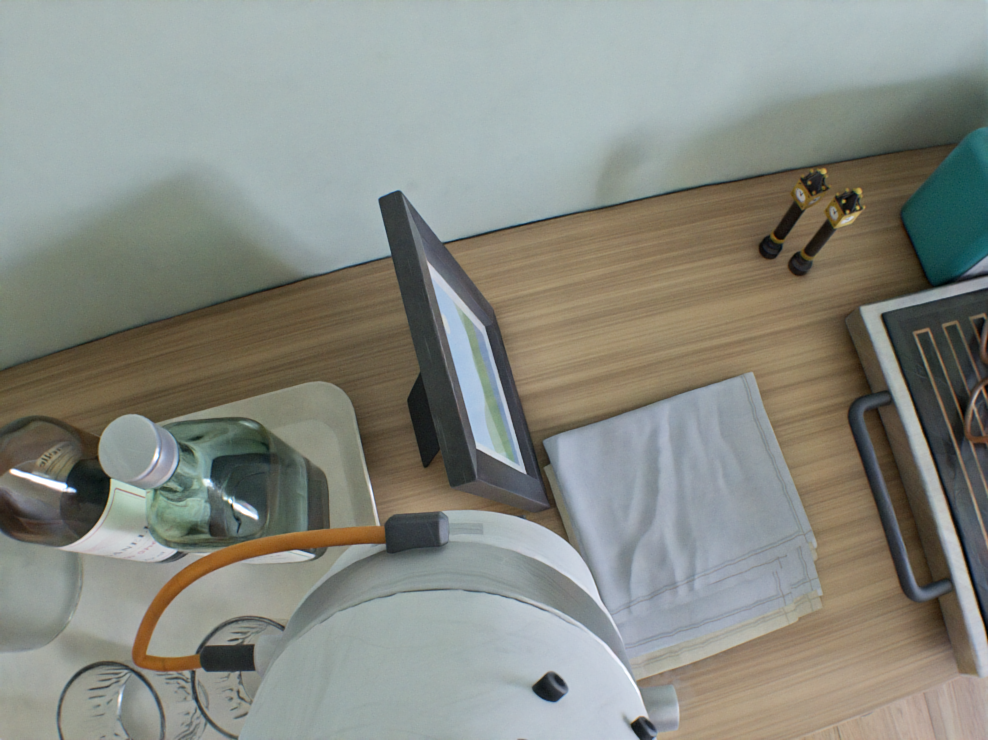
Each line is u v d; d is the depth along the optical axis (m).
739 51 0.453
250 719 0.114
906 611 0.536
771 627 0.534
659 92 0.483
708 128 0.540
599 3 0.387
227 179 0.460
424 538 0.144
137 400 0.595
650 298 0.602
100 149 0.394
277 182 0.479
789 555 0.542
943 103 0.564
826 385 0.581
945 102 0.562
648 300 0.602
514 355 0.594
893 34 0.459
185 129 0.402
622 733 0.103
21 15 0.289
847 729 1.267
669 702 0.144
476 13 0.375
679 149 0.562
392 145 0.474
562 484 0.551
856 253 0.608
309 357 0.599
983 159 0.480
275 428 0.582
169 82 0.362
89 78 0.340
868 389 0.579
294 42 0.362
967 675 0.498
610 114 0.497
